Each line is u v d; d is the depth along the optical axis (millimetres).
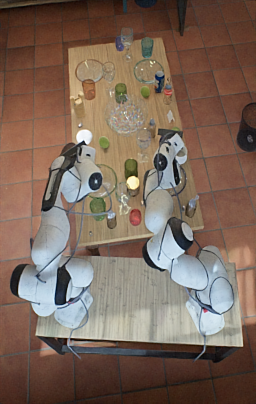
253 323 2342
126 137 2095
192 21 3722
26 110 3210
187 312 1763
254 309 2382
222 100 3222
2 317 2389
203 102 3216
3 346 2306
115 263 1884
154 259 1304
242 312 2376
